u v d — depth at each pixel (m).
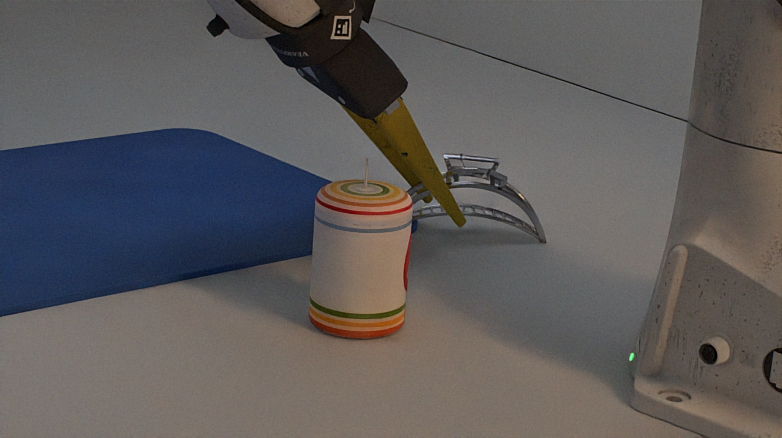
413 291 1.025
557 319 0.996
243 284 1.016
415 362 0.917
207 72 1.546
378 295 0.935
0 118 1.342
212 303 0.982
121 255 1.038
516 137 1.397
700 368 0.875
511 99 1.527
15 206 1.116
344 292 0.933
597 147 1.384
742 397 0.860
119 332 0.929
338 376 0.892
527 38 1.651
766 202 0.845
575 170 1.312
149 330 0.935
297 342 0.933
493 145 1.368
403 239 0.935
